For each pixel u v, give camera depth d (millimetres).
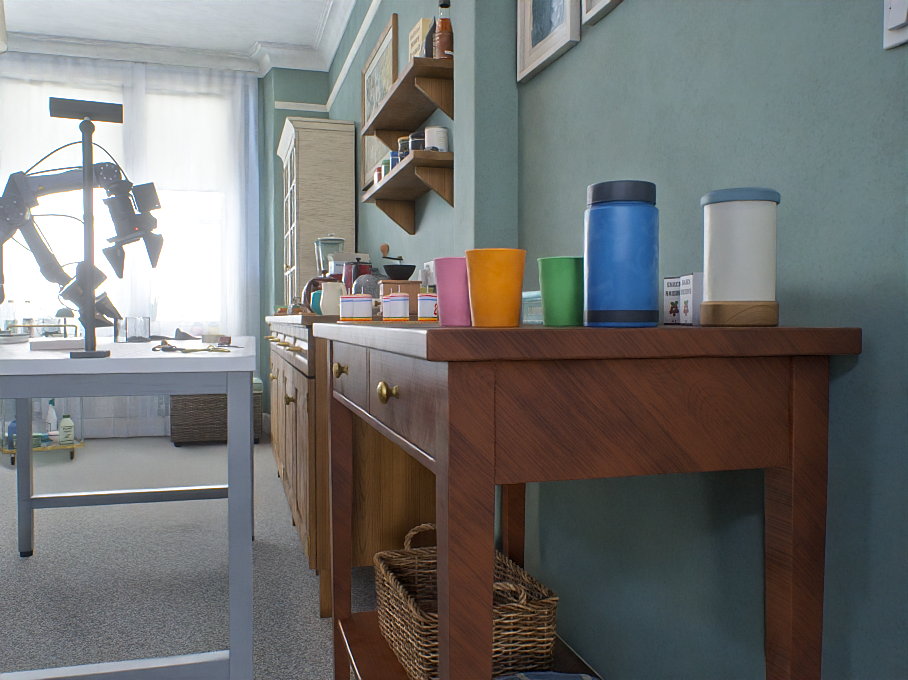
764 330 872
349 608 1787
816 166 1010
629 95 1479
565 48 1732
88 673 1459
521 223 2032
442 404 824
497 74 2032
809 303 1025
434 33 2478
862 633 944
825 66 994
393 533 2340
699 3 1257
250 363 1503
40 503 2903
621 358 863
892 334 897
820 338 893
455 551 810
